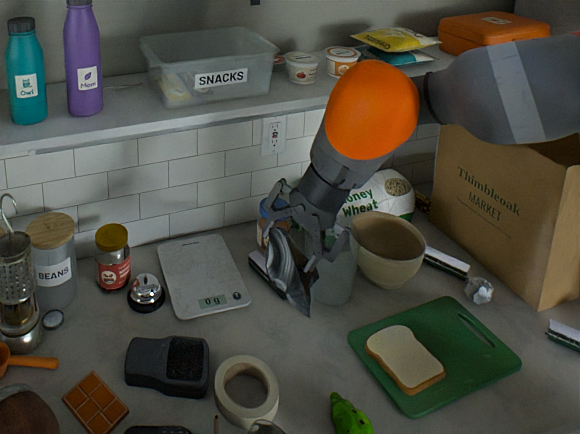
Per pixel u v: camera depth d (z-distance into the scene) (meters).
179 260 1.161
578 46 0.633
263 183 1.301
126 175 1.177
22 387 0.780
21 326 0.943
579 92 0.599
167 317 1.031
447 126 1.224
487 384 0.883
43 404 0.758
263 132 1.257
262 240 1.193
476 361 0.919
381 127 0.716
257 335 0.988
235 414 0.819
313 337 0.982
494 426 0.819
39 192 1.123
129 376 0.882
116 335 0.992
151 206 1.217
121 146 1.156
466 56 0.692
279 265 0.808
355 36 1.189
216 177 1.254
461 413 0.840
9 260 0.912
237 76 0.969
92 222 1.180
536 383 0.887
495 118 0.637
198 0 1.138
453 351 0.939
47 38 1.057
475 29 1.153
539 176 1.002
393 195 1.248
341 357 0.940
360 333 0.978
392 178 1.289
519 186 1.052
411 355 0.918
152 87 1.054
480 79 0.651
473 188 1.164
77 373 0.916
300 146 1.309
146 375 0.879
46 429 0.720
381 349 0.931
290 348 0.960
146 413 0.846
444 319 1.007
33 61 0.875
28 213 1.127
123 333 0.996
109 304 1.065
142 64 1.134
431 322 1.000
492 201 1.115
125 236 1.088
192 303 1.043
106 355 0.950
